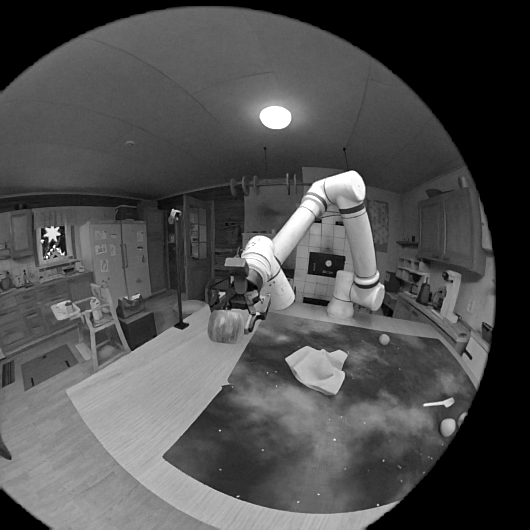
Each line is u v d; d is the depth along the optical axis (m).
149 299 3.623
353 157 1.002
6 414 0.435
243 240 2.799
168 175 2.270
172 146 1.394
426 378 0.199
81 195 2.243
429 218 0.547
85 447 0.604
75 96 0.315
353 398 0.314
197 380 0.486
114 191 2.639
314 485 0.123
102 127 0.793
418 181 0.593
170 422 0.331
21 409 0.602
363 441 0.171
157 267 3.715
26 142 0.441
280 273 0.482
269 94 0.553
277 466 0.198
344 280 0.785
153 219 3.338
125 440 0.259
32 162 0.761
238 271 0.325
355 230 0.509
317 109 0.557
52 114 0.354
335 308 0.851
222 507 0.120
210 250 3.318
